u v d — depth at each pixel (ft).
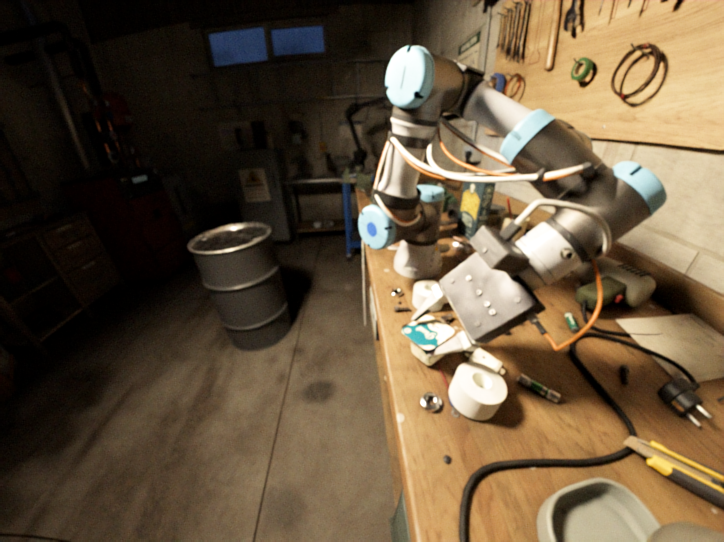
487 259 0.717
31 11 4.269
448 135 5.548
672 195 1.482
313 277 7.626
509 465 0.763
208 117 8.587
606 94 1.820
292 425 3.638
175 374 4.507
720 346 1.045
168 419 3.700
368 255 2.327
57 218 5.257
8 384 3.816
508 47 3.007
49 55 4.764
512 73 3.020
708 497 0.551
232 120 8.702
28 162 5.436
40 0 5.233
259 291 4.450
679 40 1.207
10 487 2.548
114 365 4.677
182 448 3.308
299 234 11.106
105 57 7.211
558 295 1.624
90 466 2.958
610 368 1.072
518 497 0.692
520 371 1.117
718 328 1.128
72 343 5.232
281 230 9.570
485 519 0.653
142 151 9.016
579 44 1.973
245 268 4.100
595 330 1.293
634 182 0.615
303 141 9.221
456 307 0.999
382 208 1.375
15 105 4.979
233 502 2.746
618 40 1.605
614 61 1.683
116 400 3.961
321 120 8.868
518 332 1.343
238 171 8.324
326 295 6.726
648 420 0.826
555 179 0.742
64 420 3.534
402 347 1.301
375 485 2.905
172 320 5.985
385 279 1.923
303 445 3.374
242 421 3.700
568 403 0.950
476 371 0.984
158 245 7.237
